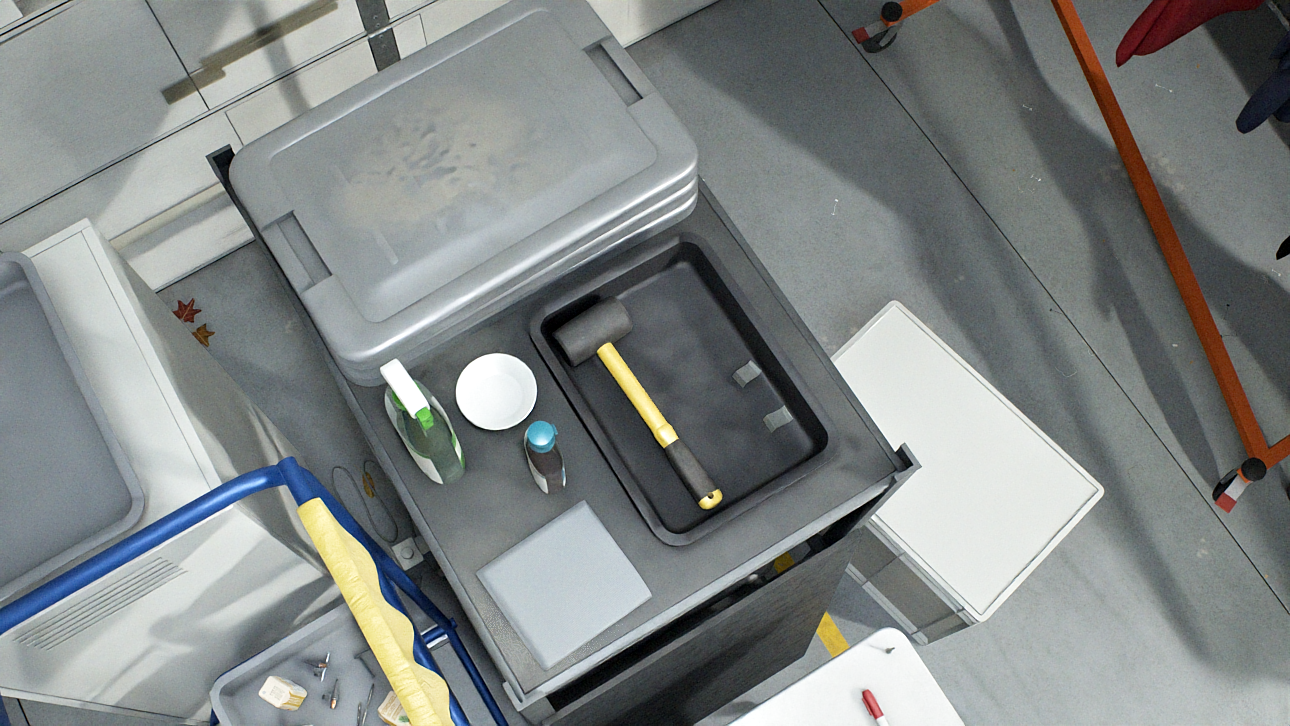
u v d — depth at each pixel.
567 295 1.494
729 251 1.565
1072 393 2.749
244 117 2.462
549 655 1.406
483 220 1.477
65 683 1.667
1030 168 2.928
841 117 2.978
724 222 1.577
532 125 1.517
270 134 1.520
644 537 1.451
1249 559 2.628
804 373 1.512
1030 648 2.574
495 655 1.411
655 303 1.539
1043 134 2.957
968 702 2.541
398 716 1.767
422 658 1.475
